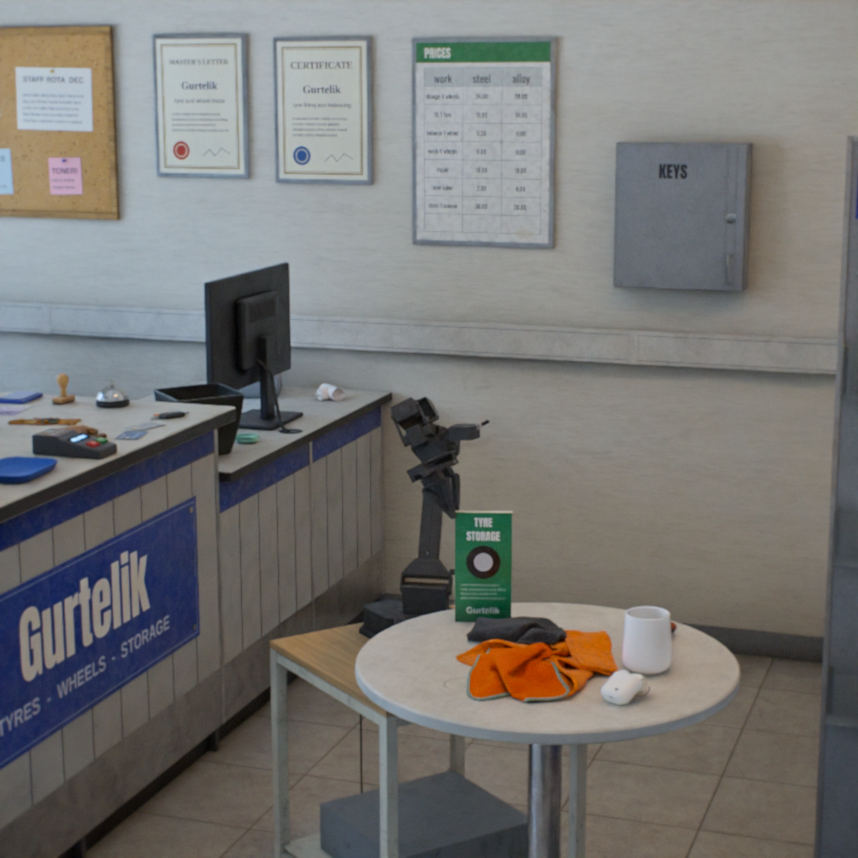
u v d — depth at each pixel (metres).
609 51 4.993
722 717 4.697
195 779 4.292
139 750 4.014
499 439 5.337
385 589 5.566
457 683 2.842
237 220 5.486
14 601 3.457
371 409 5.256
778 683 4.958
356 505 5.273
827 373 4.917
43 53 5.585
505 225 5.183
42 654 3.573
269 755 4.443
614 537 5.275
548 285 5.189
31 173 5.685
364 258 5.368
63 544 3.630
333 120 5.300
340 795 4.194
